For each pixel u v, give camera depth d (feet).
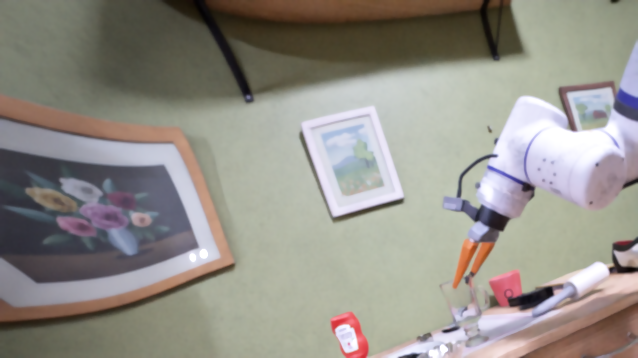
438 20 3.807
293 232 3.551
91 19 2.993
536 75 4.288
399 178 3.853
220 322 3.402
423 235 4.000
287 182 3.481
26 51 2.924
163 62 3.076
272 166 3.414
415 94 3.813
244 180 3.339
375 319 3.905
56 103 2.940
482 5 3.898
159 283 3.129
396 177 3.780
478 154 4.130
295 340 3.653
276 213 3.478
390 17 3.609
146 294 3.097
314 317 3.694
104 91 2.992
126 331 3.111
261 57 3.273
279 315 3.581
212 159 3.214
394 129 3.781
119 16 3.026
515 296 3.788
